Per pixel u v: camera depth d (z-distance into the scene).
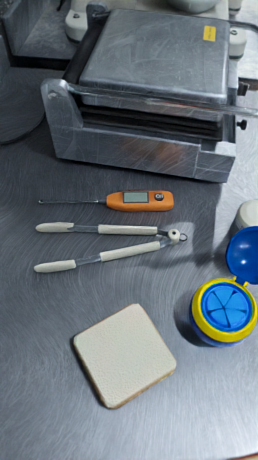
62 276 0.578
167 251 0.603
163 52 0.603
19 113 0.794
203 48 0.611
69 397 0.478
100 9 0.709
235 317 0.472
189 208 0.651
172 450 0.443
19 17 0.900
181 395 0.480
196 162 0.635
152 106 0.578
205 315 0.479
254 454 0.439
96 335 0.498
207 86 0.551
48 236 0.618
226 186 0.680
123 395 0.455
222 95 0.543
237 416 0.464
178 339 0.522
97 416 0.465
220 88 0.549
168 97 0.547
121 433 0.454
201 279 0.575
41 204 0.644
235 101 0.693
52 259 0.594
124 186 0.679
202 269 0.585
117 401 0.450
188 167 0.648
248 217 0.567
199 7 0.880
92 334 0.498
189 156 0.625
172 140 0.606
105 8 0.708
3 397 0.477
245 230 0.503
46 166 0.706
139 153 0.643
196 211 0.648
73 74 0.627
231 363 0.503
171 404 0.474
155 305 0.551
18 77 0.868
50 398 0.477
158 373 0.470
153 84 0.554
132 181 0.685
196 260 0.594
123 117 0.619
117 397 0.453
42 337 0.523
